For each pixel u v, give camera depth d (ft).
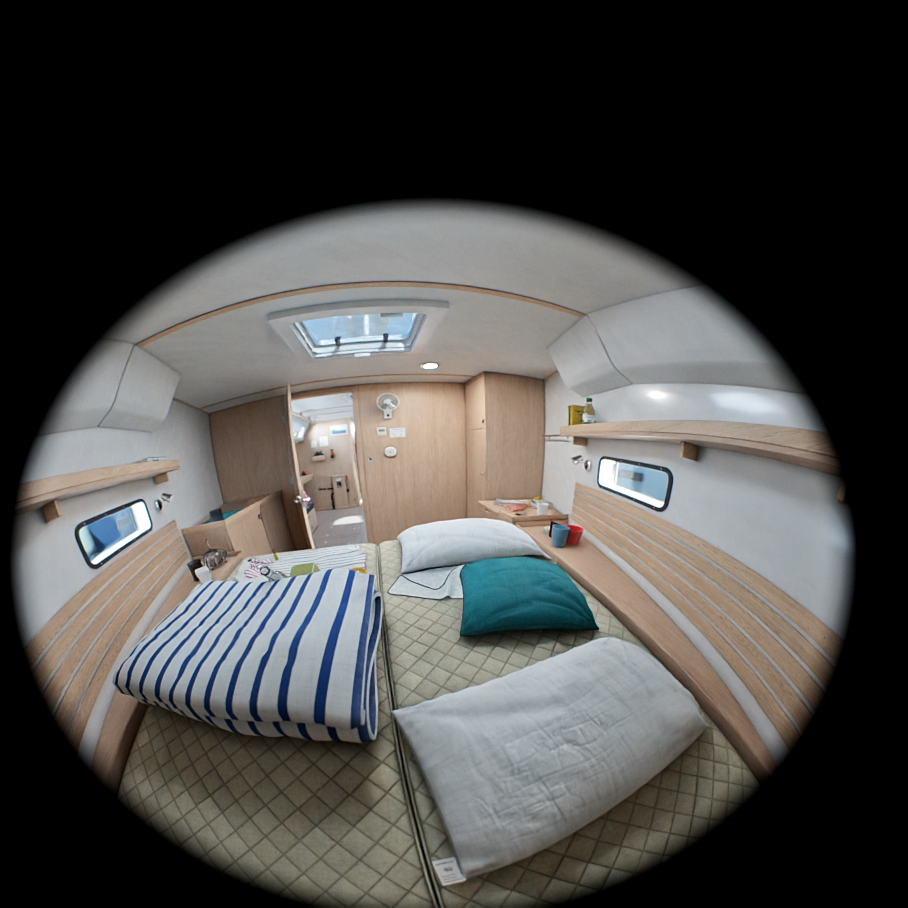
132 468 1.789
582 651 1.504
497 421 5.749
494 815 0.651
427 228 0.530
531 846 0.499
